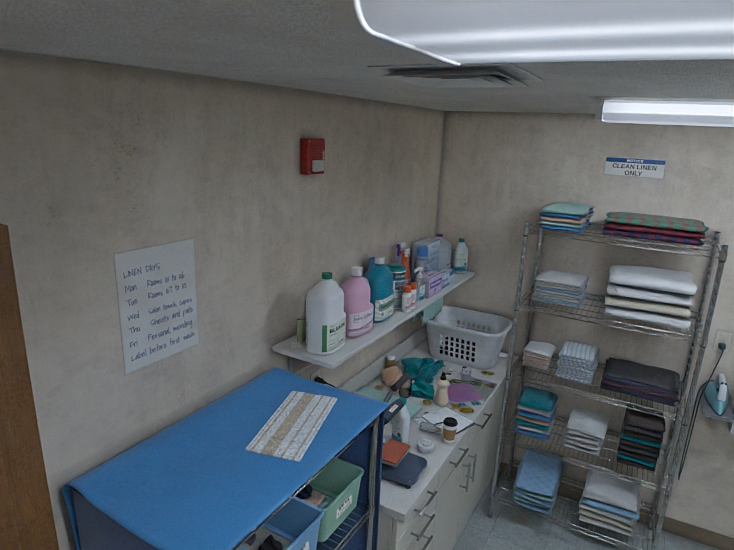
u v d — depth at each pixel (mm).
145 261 1469
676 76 1109
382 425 1791
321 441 1544
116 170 1344
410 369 2930
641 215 2538
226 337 1816
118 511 1223
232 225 1752
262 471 1396
